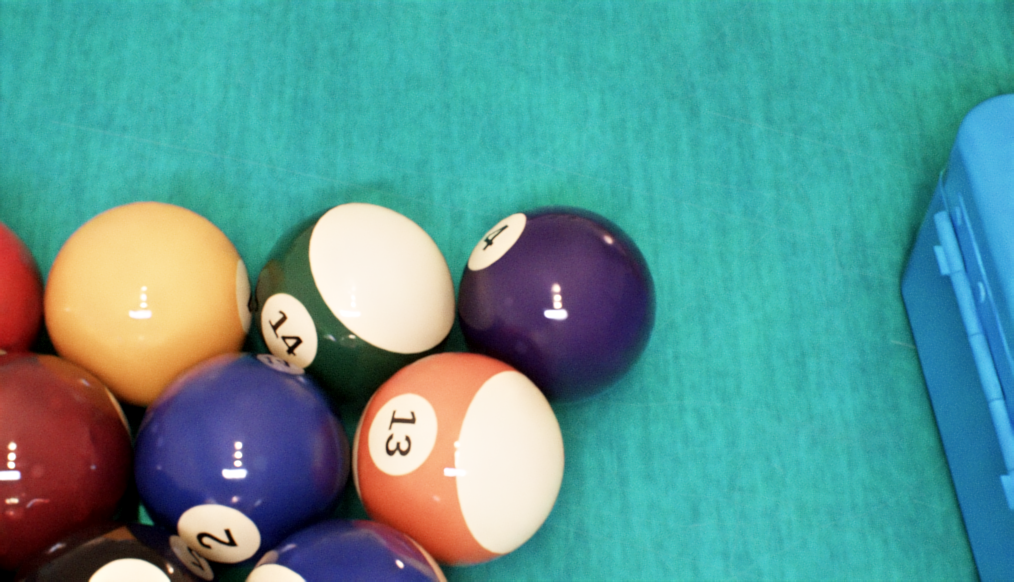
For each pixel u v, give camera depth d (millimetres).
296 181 561
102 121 571
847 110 586
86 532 435
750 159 573
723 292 543
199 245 482
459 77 588
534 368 482
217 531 449
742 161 572
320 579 423
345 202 557
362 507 497
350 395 487
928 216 512
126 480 466
